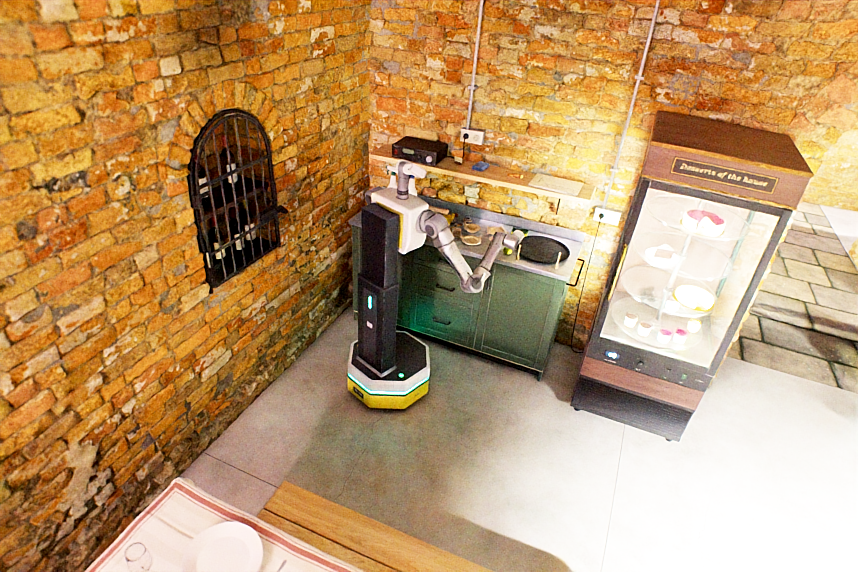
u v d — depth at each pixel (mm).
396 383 3195
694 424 3387
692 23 2700
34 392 1926
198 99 2303
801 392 3690
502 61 3218
